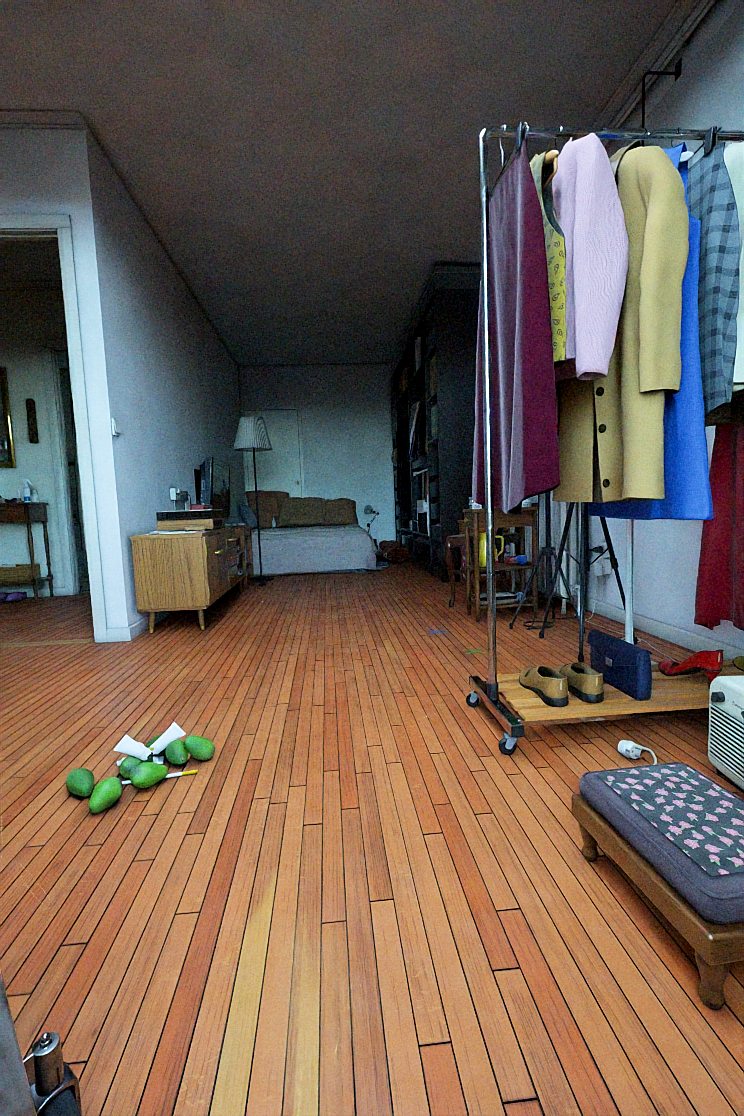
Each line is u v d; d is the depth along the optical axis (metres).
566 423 1.606
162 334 3.731
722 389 1.287
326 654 2.419
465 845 1.028
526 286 1.246
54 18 2.071
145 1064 0.641
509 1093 0.595
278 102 2.542
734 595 1.675
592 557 3.104
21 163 2.594
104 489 2.769
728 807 0.833
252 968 0.771
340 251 4.040
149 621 2.995
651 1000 0.697
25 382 4.450
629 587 2.006
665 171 1.172
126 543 2.881
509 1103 0.587
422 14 2.116
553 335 1.260
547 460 1.224
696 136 1.439
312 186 3.214
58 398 4.515
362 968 0.763
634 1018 0.674
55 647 2.755
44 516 4.501
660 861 0.747
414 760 1.380
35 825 1.153
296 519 6.877
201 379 4.888
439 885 0.924
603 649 1.600
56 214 2.614
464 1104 0.585
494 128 1.389
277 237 3.797
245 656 2.446
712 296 1.301
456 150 2.938
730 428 1.663
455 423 4.387
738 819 0.801
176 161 2.938
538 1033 0.660
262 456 7.200
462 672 2.084
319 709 1.758
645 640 2.442
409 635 2.711
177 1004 0.719
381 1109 0.584
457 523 4.467
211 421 5.241
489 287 1.428
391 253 4.104
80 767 1.418
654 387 1.214
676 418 1.325
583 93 2.562
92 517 2.761
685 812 0.824
